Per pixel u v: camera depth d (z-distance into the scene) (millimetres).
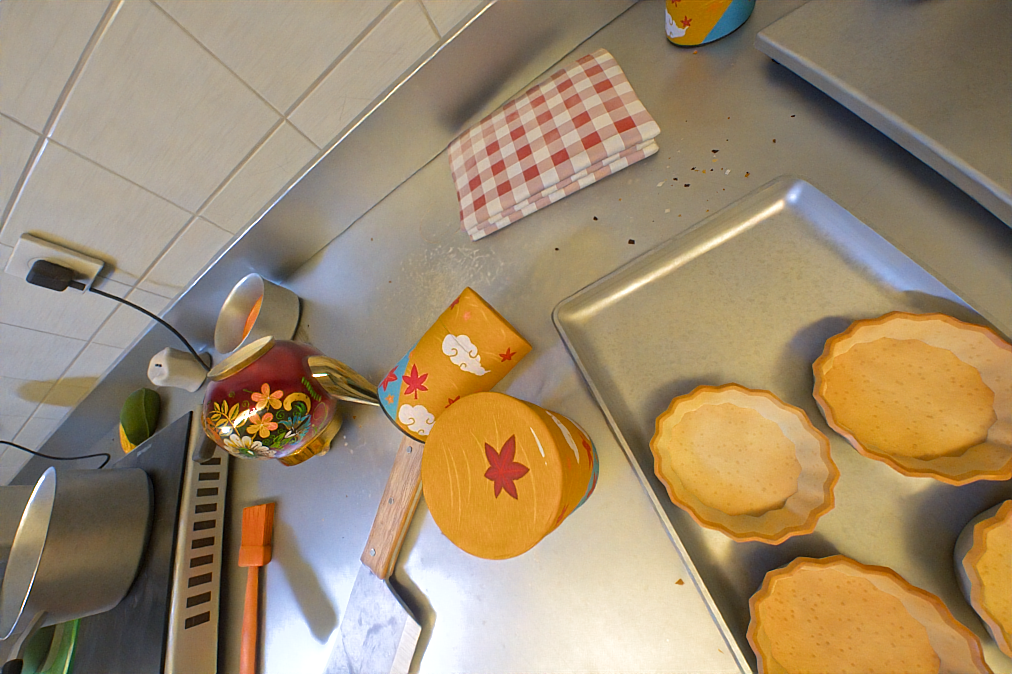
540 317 289
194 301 527
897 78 190
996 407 143
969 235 171
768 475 179
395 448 323
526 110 338
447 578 257
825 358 170
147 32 273
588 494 205
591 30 363
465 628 239
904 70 190
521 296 306
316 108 369
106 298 493
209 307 549
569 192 309
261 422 267
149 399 629
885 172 199
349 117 388
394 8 315
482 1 325
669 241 237
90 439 798
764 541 160
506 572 237
